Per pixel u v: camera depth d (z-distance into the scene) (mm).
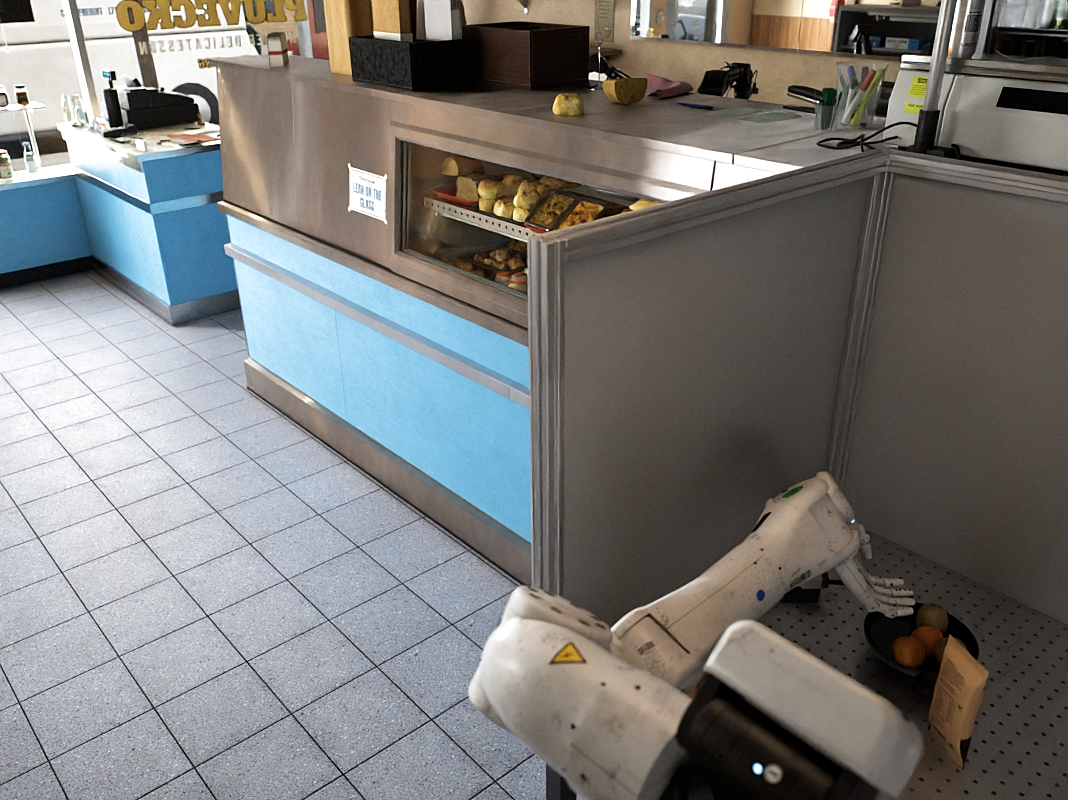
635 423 1327
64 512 3319
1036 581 1543
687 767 624
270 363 4034
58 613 2812
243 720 2414
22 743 2351
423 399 3106
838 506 1173
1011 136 1708
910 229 1528
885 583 1342
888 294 1594
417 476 3247
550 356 1119
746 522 1642
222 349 4659
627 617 992
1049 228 1361
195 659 2624
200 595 2884
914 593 1603
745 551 1079
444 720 2407
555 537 1254
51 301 5325
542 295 1087
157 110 5195
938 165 1430
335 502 3360
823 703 558
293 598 2866
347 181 3098
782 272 1449
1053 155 1664
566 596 1358
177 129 5172
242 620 2774
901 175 1512
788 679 576
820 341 1600
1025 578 1556
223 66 3553
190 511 3316
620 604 1461
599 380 1242
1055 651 1469
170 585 2931
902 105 1846
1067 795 1221
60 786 2229
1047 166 1678
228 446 3748
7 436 3845
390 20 2887
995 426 1517
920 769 1262
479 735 2360
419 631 2721
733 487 1571
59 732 2383
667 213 1173
